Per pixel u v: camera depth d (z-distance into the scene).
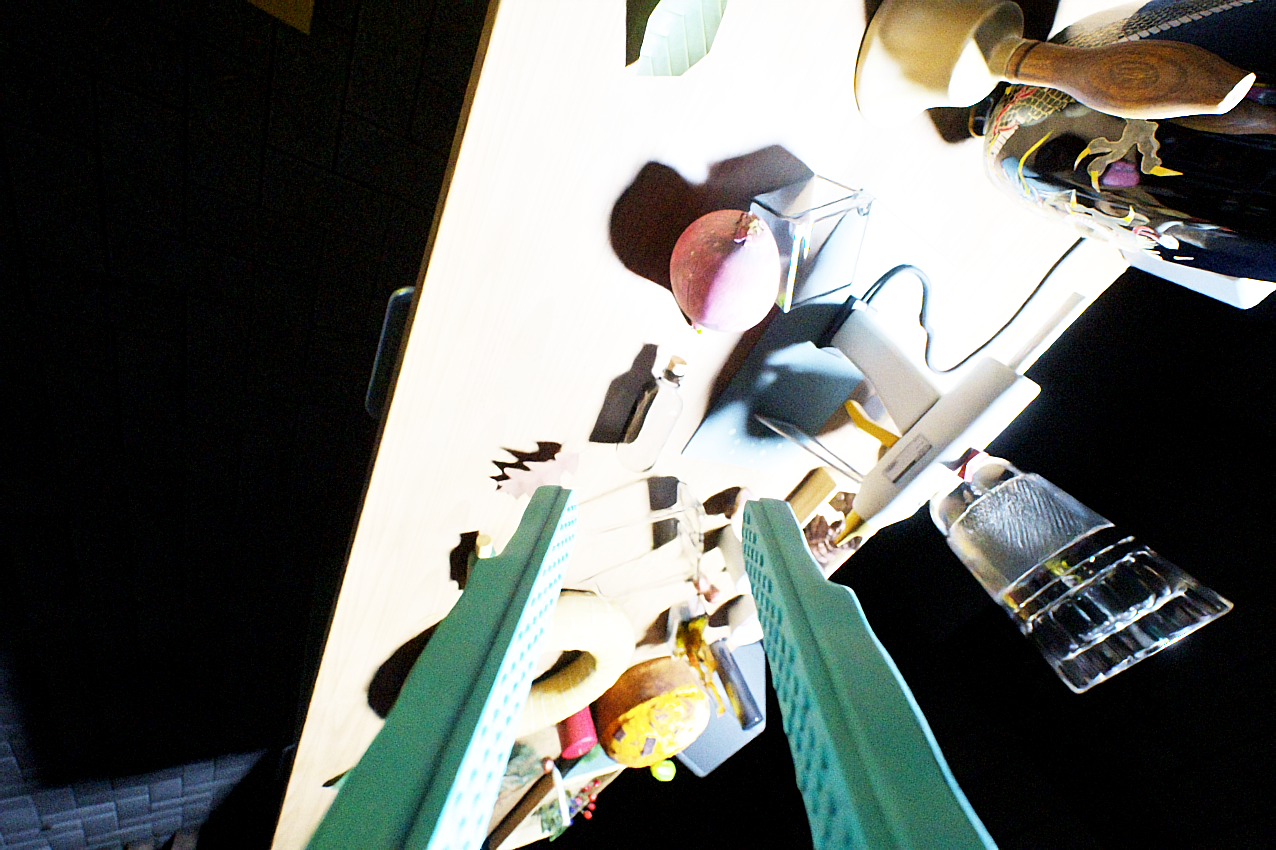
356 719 0.570
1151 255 0.264
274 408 1.129
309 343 1.067
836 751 0.059
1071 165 0.259
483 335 0.308
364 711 0.564
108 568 1.245
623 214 0.289
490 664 0.071
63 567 1.197
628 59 0.239
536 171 0.257
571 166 0.262
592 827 5.449
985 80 0.250
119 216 0.817
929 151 0.340
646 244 0.308
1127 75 0.195
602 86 0.243
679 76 0.240
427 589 0.457
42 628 1.290
